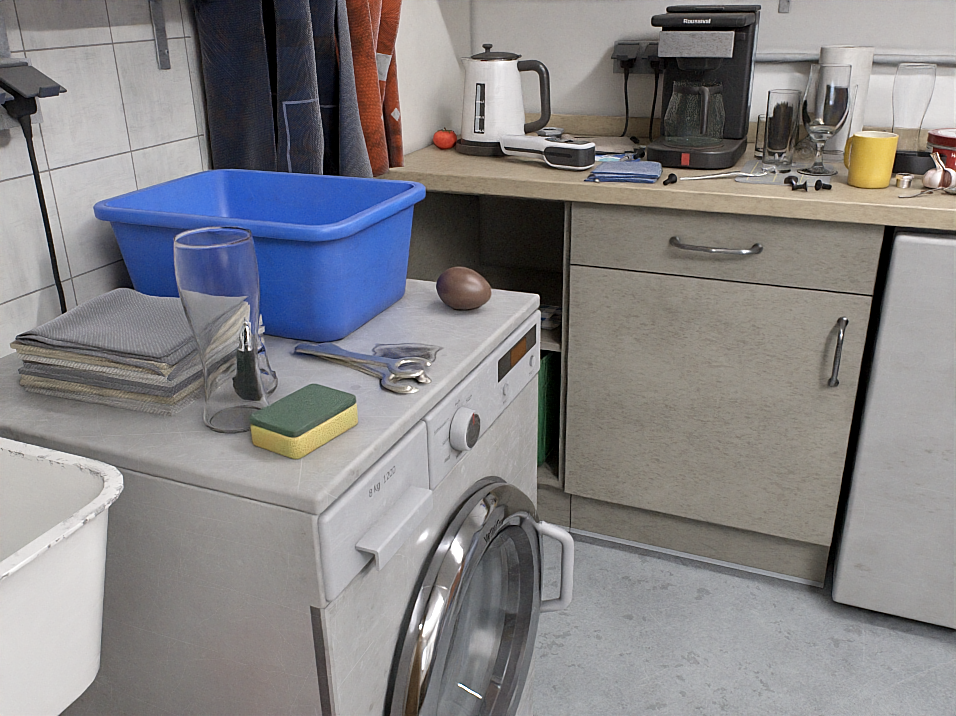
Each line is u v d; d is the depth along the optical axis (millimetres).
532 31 2277
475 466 1144
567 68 2277
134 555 918
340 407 880
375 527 884
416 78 2093
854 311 1676
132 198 1208
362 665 918
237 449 866
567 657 1795
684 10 1895
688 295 1793
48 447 908
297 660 877
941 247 1540
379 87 1718
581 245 1844
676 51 1795
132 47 1269
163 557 900
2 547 891
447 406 1020
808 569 1987
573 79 2281
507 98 2011
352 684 903
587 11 2205
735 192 1656
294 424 844
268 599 860
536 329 1287
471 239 2484
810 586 1993
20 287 1152
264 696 920
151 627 953
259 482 809
